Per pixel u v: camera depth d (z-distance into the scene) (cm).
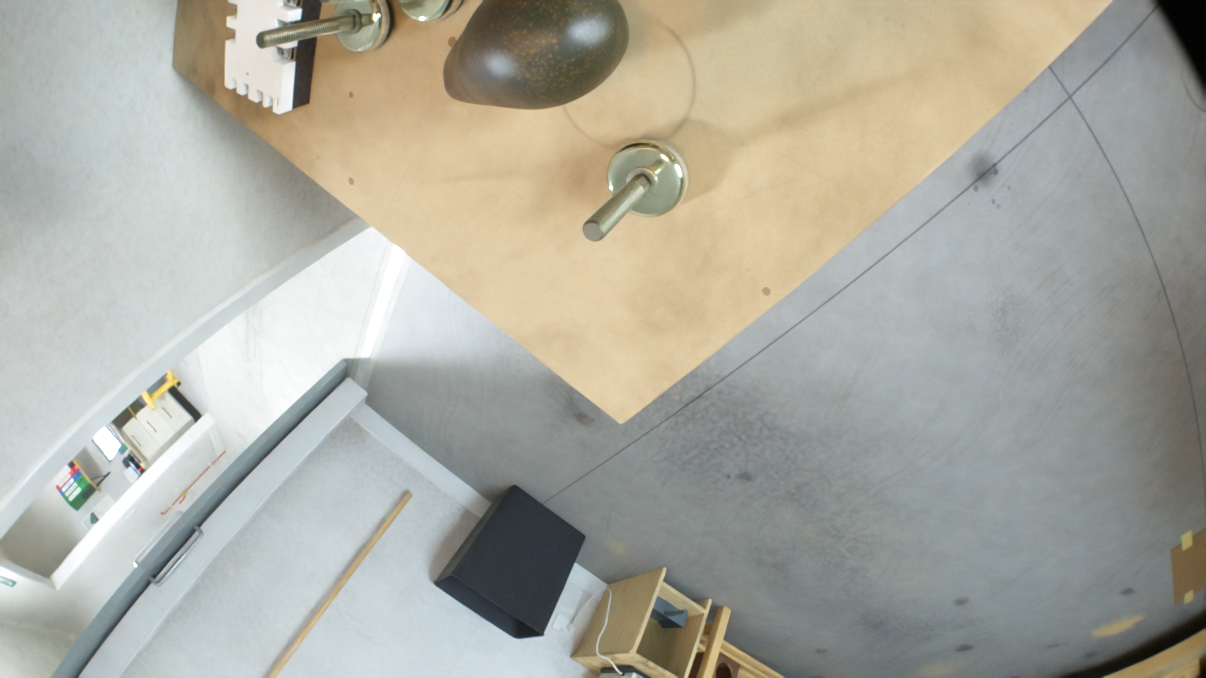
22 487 39.6
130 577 114.2
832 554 149.0
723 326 28.4
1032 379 84.0
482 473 207.1
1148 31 29.3
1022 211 66.9
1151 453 72.0
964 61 14.1
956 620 143.6
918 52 15.0
